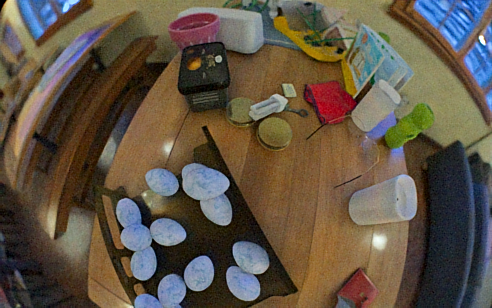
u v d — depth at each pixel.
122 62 0.864
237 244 0.233
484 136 0.594
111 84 0.776
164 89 0.379
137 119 0.342
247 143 0.333
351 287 0.223
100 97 0.735
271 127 0.332
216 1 0.774
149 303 0.148
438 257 0.644
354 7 0.595
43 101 0.377
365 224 0.264
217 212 0.232
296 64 0.443
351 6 0.597
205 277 0.196
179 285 0.193
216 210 0.231
